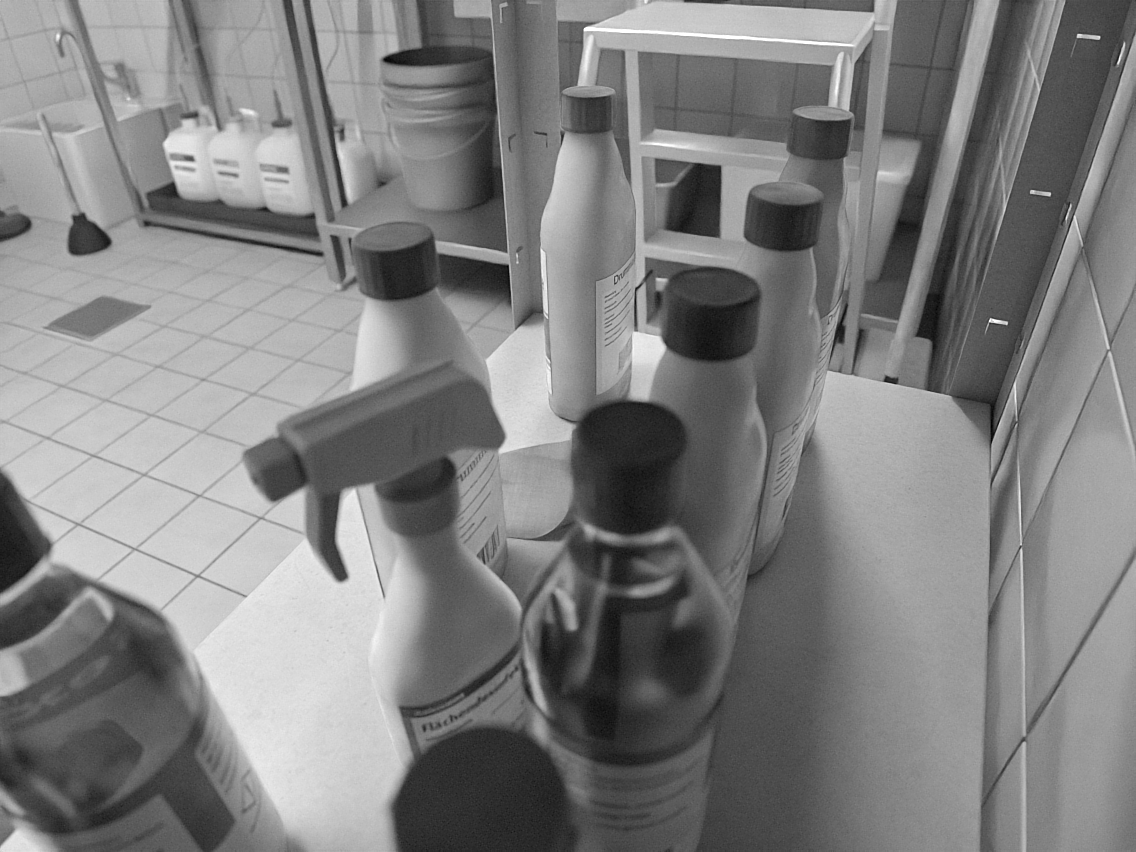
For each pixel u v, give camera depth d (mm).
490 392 423
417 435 276
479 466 421
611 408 226
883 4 888
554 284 562
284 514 1360
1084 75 490
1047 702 367
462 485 407
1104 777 276
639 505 212
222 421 1597
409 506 289
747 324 294
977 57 918
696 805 295
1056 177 531
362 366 364
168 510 1373
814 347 420
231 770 286
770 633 456
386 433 266
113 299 2079
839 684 426
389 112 1894
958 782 376
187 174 2474
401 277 343
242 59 2506
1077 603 358
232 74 2557
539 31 630
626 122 2088
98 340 1899
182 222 2421
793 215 372
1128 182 435
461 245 1816
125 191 2566
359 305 2012
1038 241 560
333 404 267
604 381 612
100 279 2201
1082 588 356
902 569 495
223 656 450
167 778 249
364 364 363
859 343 1797
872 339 1351
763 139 1670
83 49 2181
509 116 663
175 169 2482
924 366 1277
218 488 1421
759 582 489
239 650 454
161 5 2516
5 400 1685
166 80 2695
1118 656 293
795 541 518
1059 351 516
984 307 604
